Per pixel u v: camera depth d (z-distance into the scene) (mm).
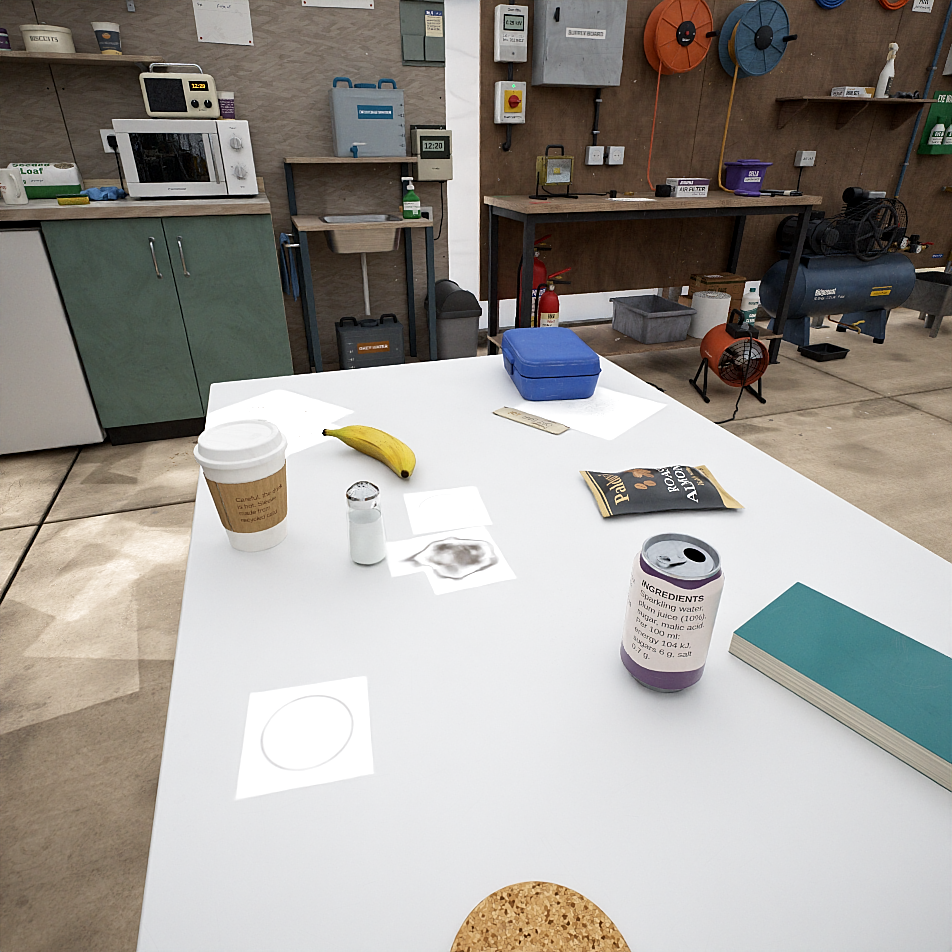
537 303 3044
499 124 3017
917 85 3655
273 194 2806
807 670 479
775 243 3826
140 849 1101
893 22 3433
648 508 720
